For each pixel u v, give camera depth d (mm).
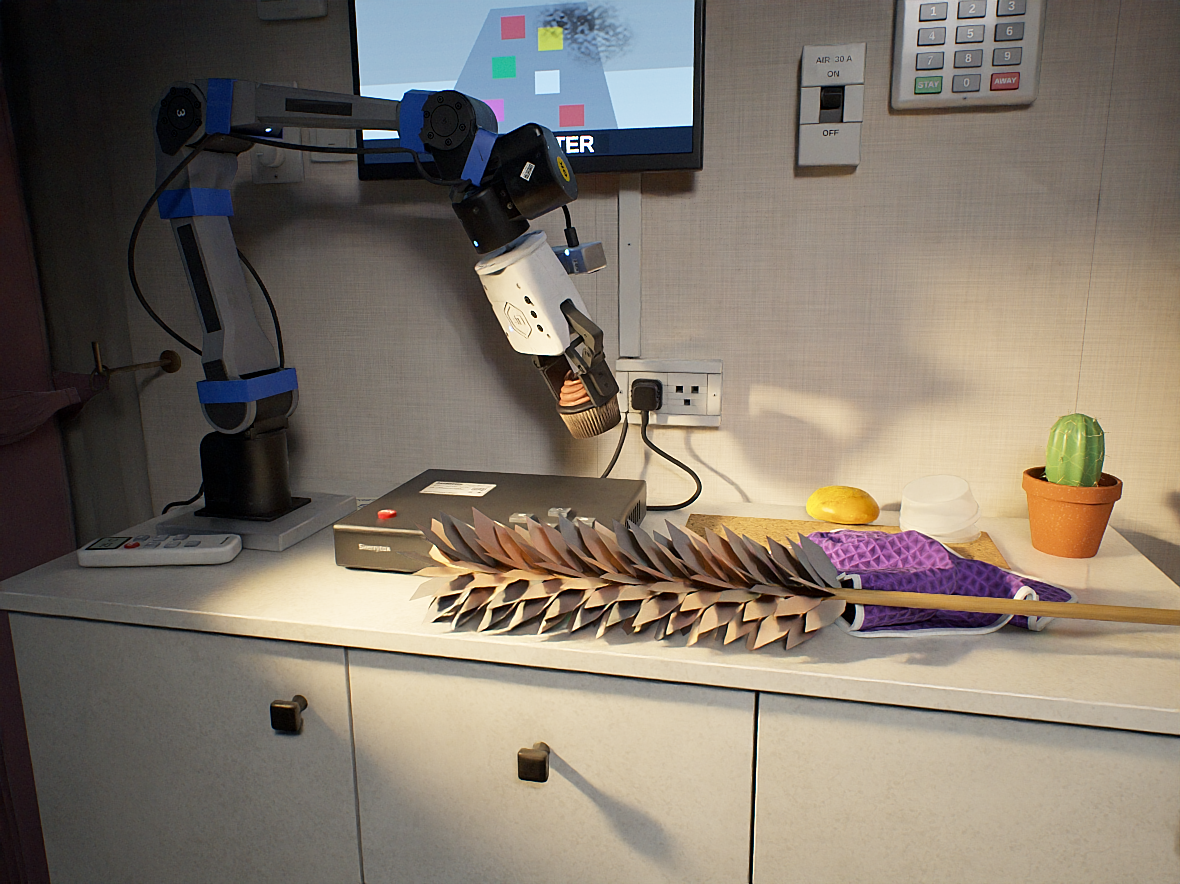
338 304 1109
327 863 760
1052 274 910
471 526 721
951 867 625
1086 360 919
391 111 789
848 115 897
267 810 764
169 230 1145
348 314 1109
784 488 1022
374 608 726
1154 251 884
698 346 1012
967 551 838
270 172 1086
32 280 1080
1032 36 850
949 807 616
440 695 697
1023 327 927
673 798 667
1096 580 773
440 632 679
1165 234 878
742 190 966
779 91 936
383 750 721
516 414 1083
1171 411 910
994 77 861
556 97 931
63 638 779
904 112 912
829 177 942
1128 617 600
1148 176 872
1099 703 566
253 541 868
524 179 757
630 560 668
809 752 633
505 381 1077
